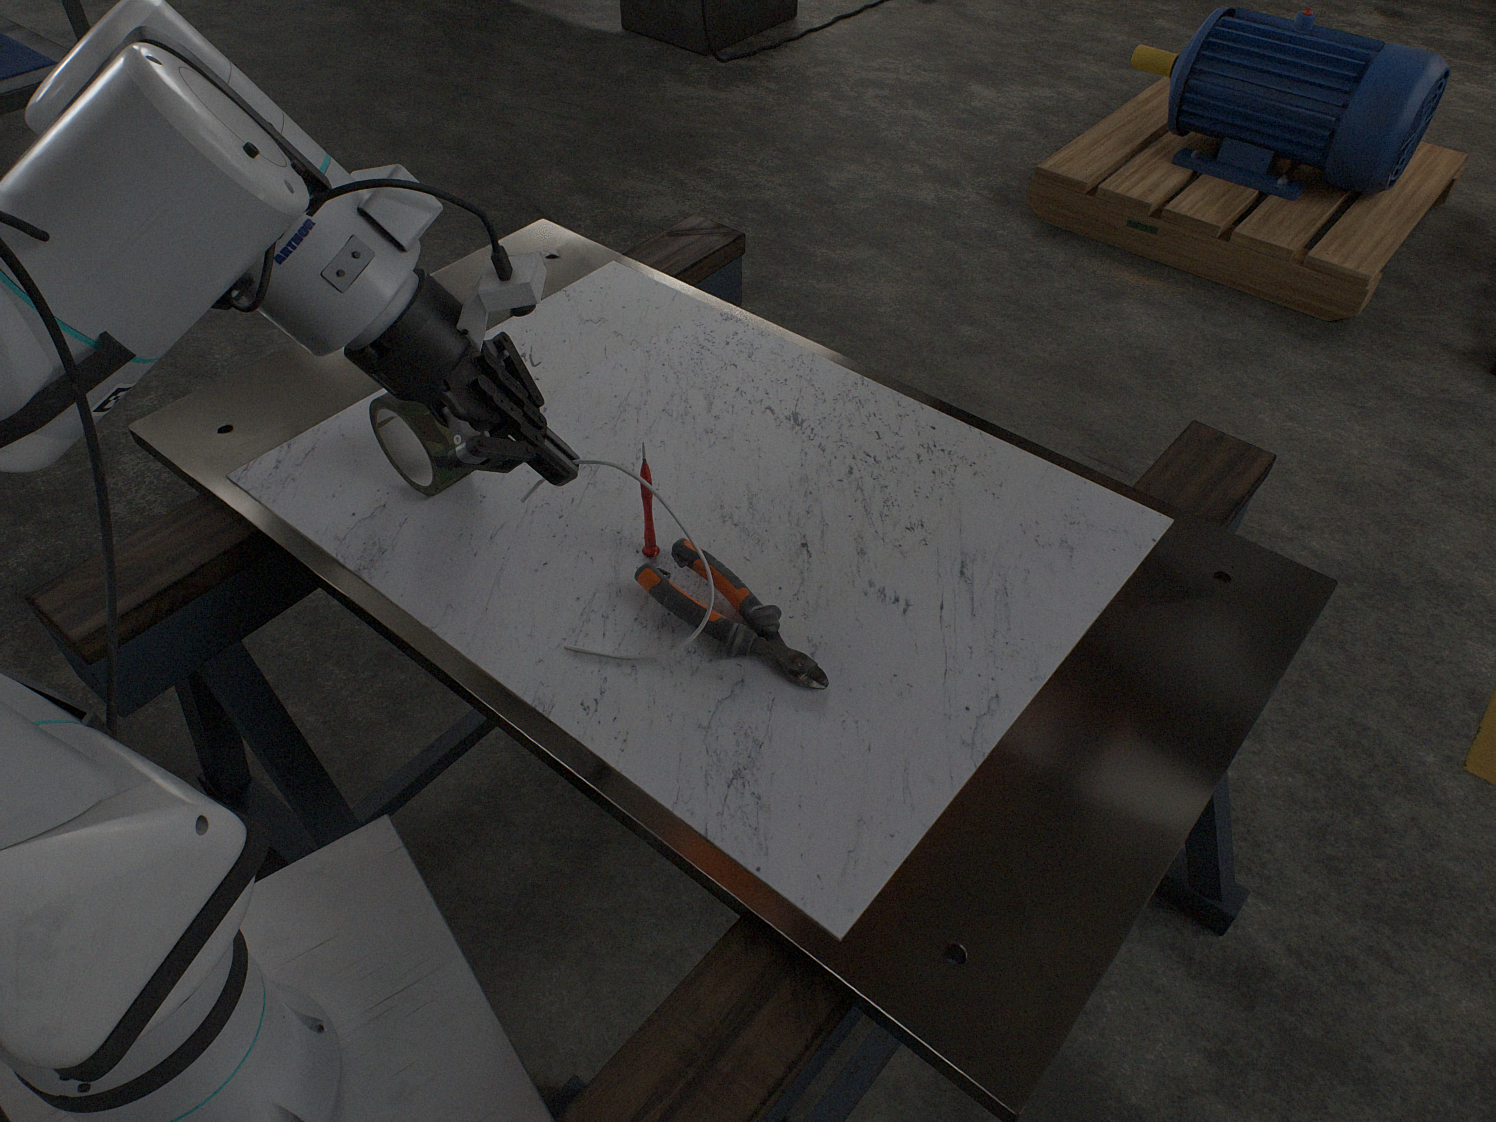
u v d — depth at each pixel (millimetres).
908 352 2344
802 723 845
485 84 3363
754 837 773
